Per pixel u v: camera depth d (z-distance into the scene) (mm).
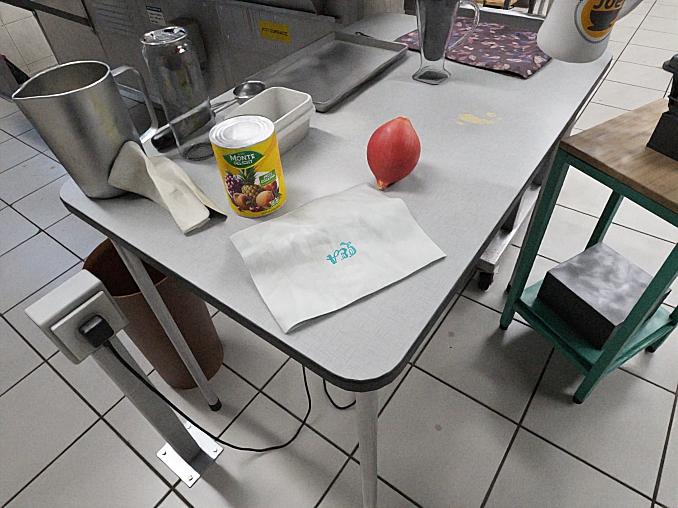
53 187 1923
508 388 1136
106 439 1103
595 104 2155
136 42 1737
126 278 1067
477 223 518
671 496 937
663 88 2234
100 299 648
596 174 798
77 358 659
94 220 568
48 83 554
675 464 981
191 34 1440
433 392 1142
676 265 727
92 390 1204
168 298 935
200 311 1060
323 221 497
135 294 871
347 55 898
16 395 1205
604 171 779
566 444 1028
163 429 911
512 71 784
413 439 1059
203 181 613
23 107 499
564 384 1135
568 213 1600
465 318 1300
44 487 1028
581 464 995
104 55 1954
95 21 1825
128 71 1913
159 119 2315
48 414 1160
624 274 1062
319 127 700
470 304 1335
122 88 2040
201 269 491
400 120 554
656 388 1110
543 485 969
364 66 853
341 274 468
